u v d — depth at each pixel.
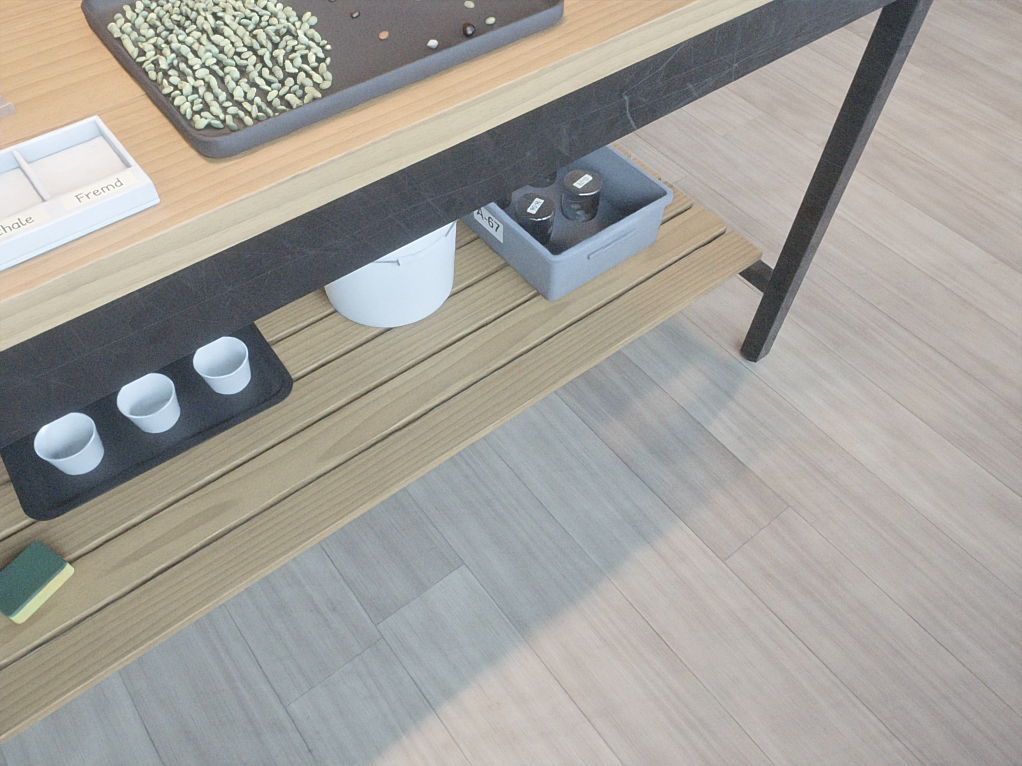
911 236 1.903
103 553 1.117
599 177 1.516
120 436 1.229
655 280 1.463
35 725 1.203
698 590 1.356
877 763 1.199
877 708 1.247
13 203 0.502
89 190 0.489
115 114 0.566
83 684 1.011
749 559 1.393
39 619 1.059
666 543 1.407
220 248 0.532
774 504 1.459
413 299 1.331
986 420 1.584
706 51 0.816
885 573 1.383
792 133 2.137
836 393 1.616
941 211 1.960
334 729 1.209
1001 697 1.261
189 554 1.133
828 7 0.912
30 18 0.639
